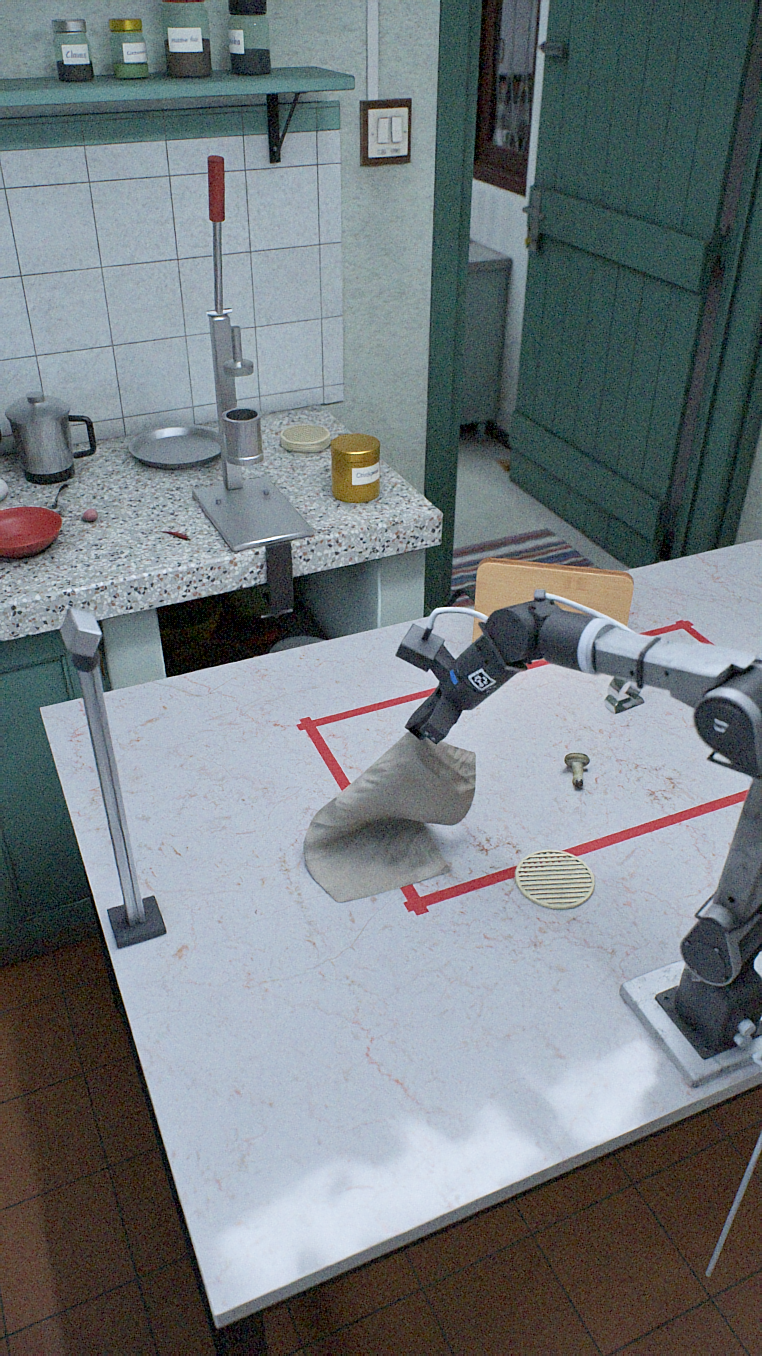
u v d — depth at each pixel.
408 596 2.025
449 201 2.199
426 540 1.913
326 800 1.465
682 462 3.316
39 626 1.674
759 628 1.837
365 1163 1.030
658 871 1.356
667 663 0.970
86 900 2.076
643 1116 1.073
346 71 1.988
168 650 2.292
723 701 0.912
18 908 2.010
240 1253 0.959
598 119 3.045
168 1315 1.581
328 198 2.093
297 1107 1.080
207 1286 0.935
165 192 1.958
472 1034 1.153
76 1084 1.900
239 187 2.010
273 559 1.778
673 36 2.706
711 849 1.389
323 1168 1.026
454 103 2.093
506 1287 1.617
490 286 3.954
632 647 1.003
